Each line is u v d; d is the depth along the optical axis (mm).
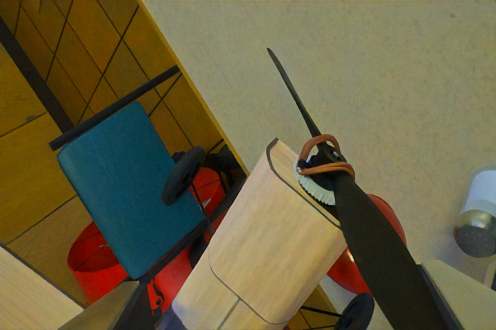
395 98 444
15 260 103
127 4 1785
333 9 441
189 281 113
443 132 430
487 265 468
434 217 481
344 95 480
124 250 933
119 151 956
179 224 1011
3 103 2314
